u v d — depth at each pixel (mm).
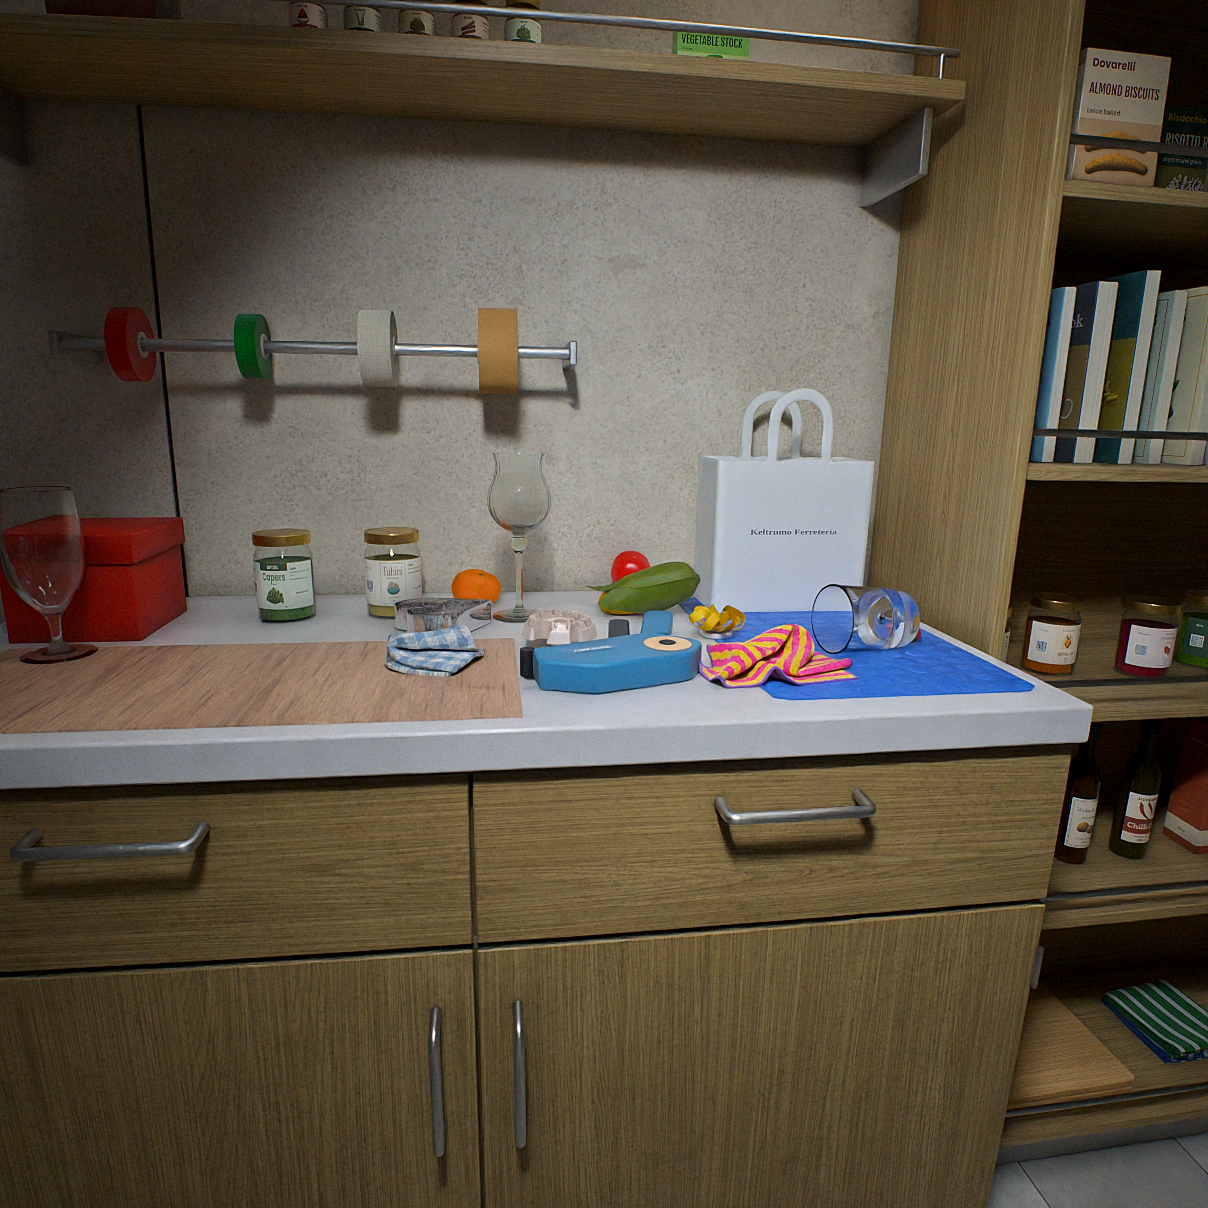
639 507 1218
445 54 863
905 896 802
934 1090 873
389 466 1152
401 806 703
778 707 747
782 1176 873
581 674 769
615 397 1173
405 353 1020
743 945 790
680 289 1149
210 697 742
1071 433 925
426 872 722
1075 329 1020
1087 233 1032
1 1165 736
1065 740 767
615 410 1178
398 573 1027
